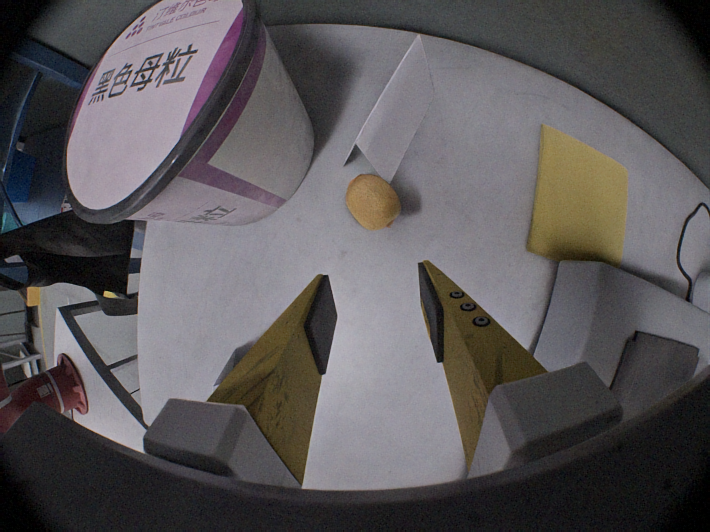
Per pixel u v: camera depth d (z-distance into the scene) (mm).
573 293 209
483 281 278
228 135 138
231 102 122
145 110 116
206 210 193
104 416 476
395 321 291
